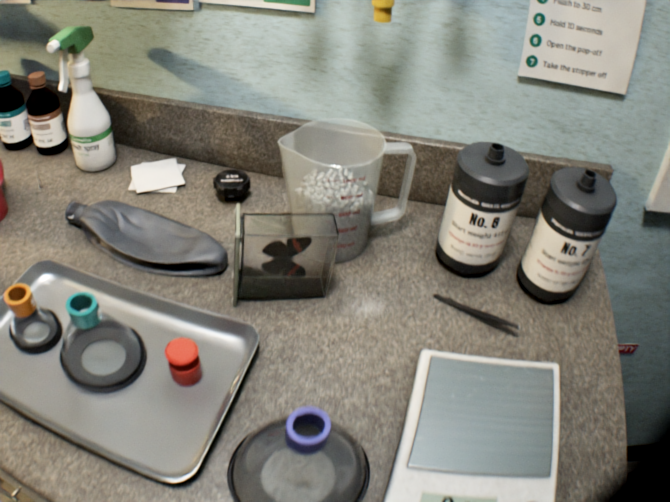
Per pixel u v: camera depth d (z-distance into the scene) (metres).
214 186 0.704
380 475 0.319
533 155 0.584
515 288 0.499
